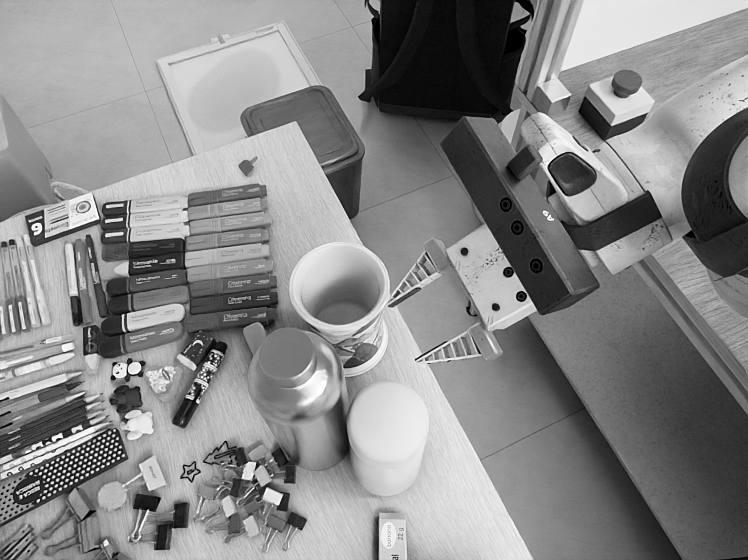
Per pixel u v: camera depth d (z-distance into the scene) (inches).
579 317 51.59
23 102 78.48
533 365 59.09
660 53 37.13
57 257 31.45
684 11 36.65
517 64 68.72
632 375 48.86
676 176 14.65
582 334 50.77
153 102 78.22
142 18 86.96
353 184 62.16
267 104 61.81
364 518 24.76
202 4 88.44
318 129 60.06
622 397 47.93
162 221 31.97
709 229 11.15
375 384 20.27
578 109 34.78
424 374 27.93
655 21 36.25
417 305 62.62
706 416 47.08
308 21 86.20
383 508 24.95
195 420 26.94
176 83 79.60
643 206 14.75
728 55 36.97
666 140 14.80
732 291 13.23
